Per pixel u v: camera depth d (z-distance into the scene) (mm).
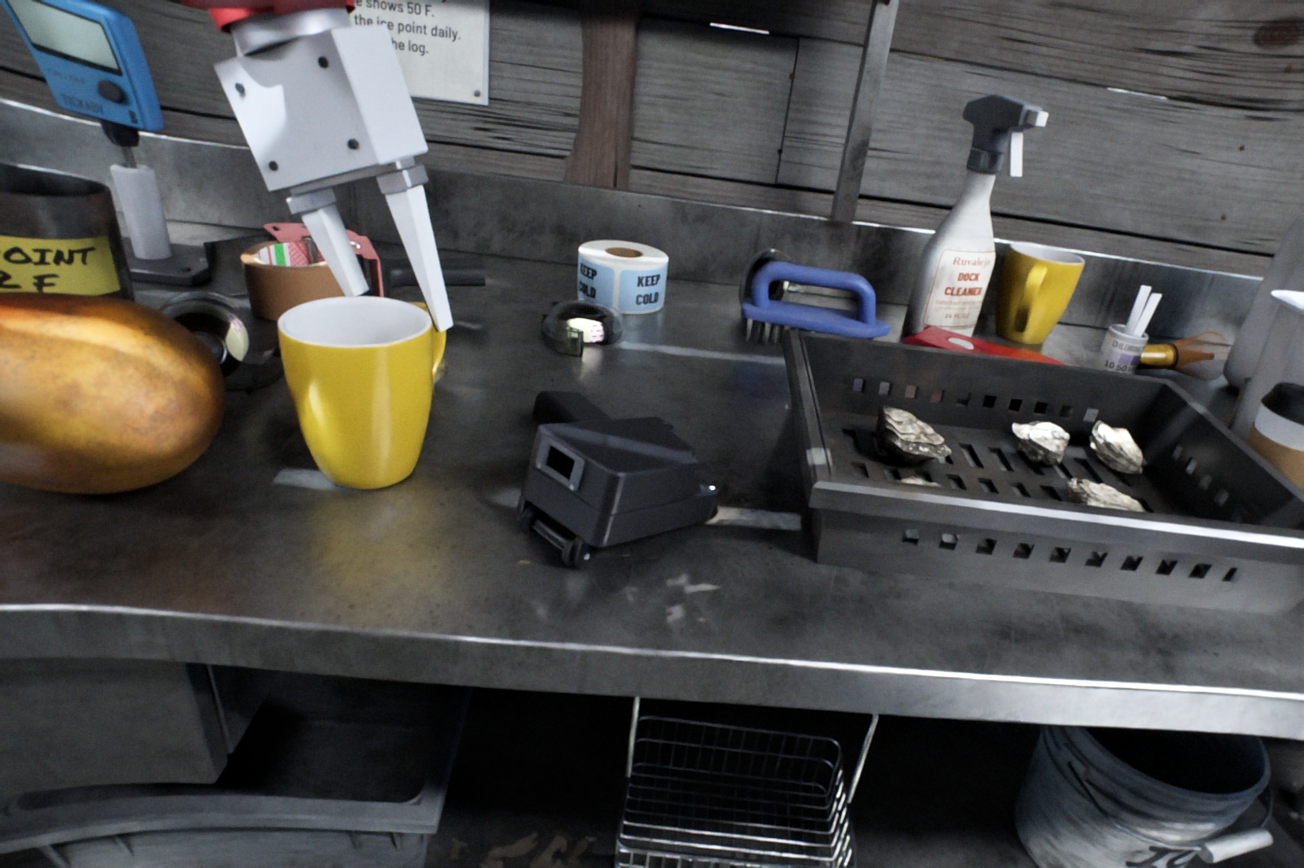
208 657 411
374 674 420
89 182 652
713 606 458
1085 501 587
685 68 995
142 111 731
